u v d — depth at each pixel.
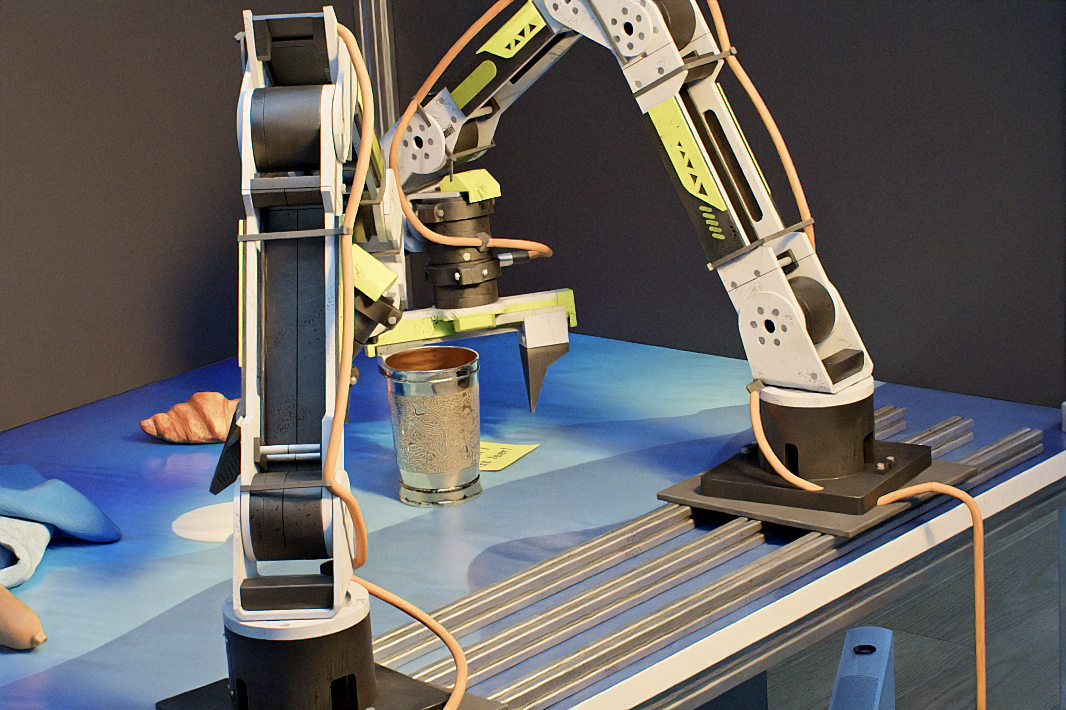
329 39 1.779
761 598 1.972
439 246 2.292
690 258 2.628
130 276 2.618
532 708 1.780
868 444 2.132
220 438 2.432
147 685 1.875
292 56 1.825
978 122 2.376
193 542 2.173
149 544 2.174
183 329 2.680
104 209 2.582
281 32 1.794
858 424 2.103
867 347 2.513
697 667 1.899
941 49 2.383
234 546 1.682
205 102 2.665
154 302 2.646
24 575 2.078
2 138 2.476
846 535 2.028
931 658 4.091
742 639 1.938
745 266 2.109
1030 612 4.254
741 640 1.938
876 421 2.321
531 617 1.904
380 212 1.982
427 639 1.905
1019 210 2.370
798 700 3.962
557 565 2.007
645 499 2.212
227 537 2.180
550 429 2.424
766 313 2.102
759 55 2.515
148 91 2.606
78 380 2.583
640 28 2.107
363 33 2.808
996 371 2.426
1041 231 2.360
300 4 2.749
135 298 2.626
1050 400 2.395
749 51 2.522
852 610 2.067
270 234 1.744
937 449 2.272
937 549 2.153
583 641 1.908
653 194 2.639
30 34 2.486
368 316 1.993
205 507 2.260
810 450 2.098
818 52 2.471
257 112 1.749
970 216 2.405
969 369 2.444
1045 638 4.143
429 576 2.061
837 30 2.451
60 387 2.567
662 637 1.885
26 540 2.121
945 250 2.431
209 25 2.656
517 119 2.733
